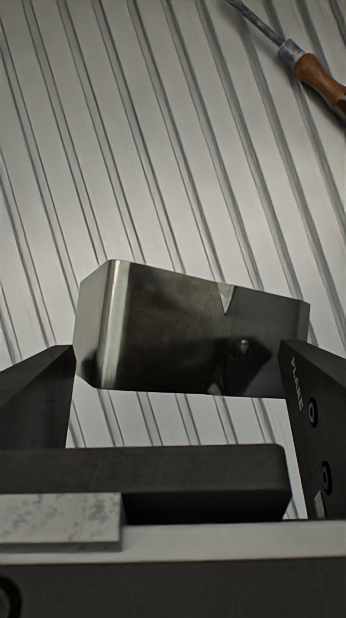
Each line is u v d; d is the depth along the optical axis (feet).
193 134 1.698
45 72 1.729
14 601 0.213
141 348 0.491
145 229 1.659
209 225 1.673
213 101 1.713
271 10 1.781
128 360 0.483
